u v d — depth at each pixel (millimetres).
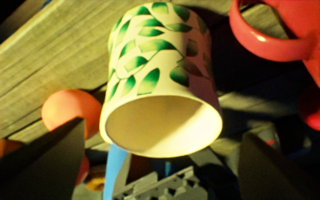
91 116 259
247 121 335
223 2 195
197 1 194
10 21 775
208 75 158
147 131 203
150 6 180
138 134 197
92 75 260
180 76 139
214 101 144
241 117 327
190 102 213
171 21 171
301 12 143
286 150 309
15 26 789
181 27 170
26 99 292
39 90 279
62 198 57
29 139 369
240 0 166
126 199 228
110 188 308
